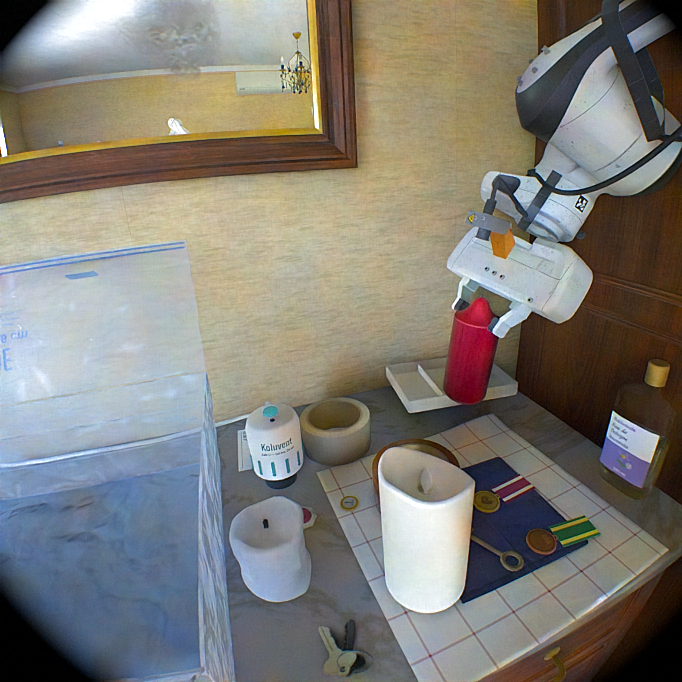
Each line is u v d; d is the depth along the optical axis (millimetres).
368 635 313
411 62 570
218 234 565
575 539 382
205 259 571
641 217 501
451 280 721
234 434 608
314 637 313
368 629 318
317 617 331
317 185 588
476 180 671
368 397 690
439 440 565
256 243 587
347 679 278
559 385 707
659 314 499
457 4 560
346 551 399
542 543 381
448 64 588
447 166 645
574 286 387
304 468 526
